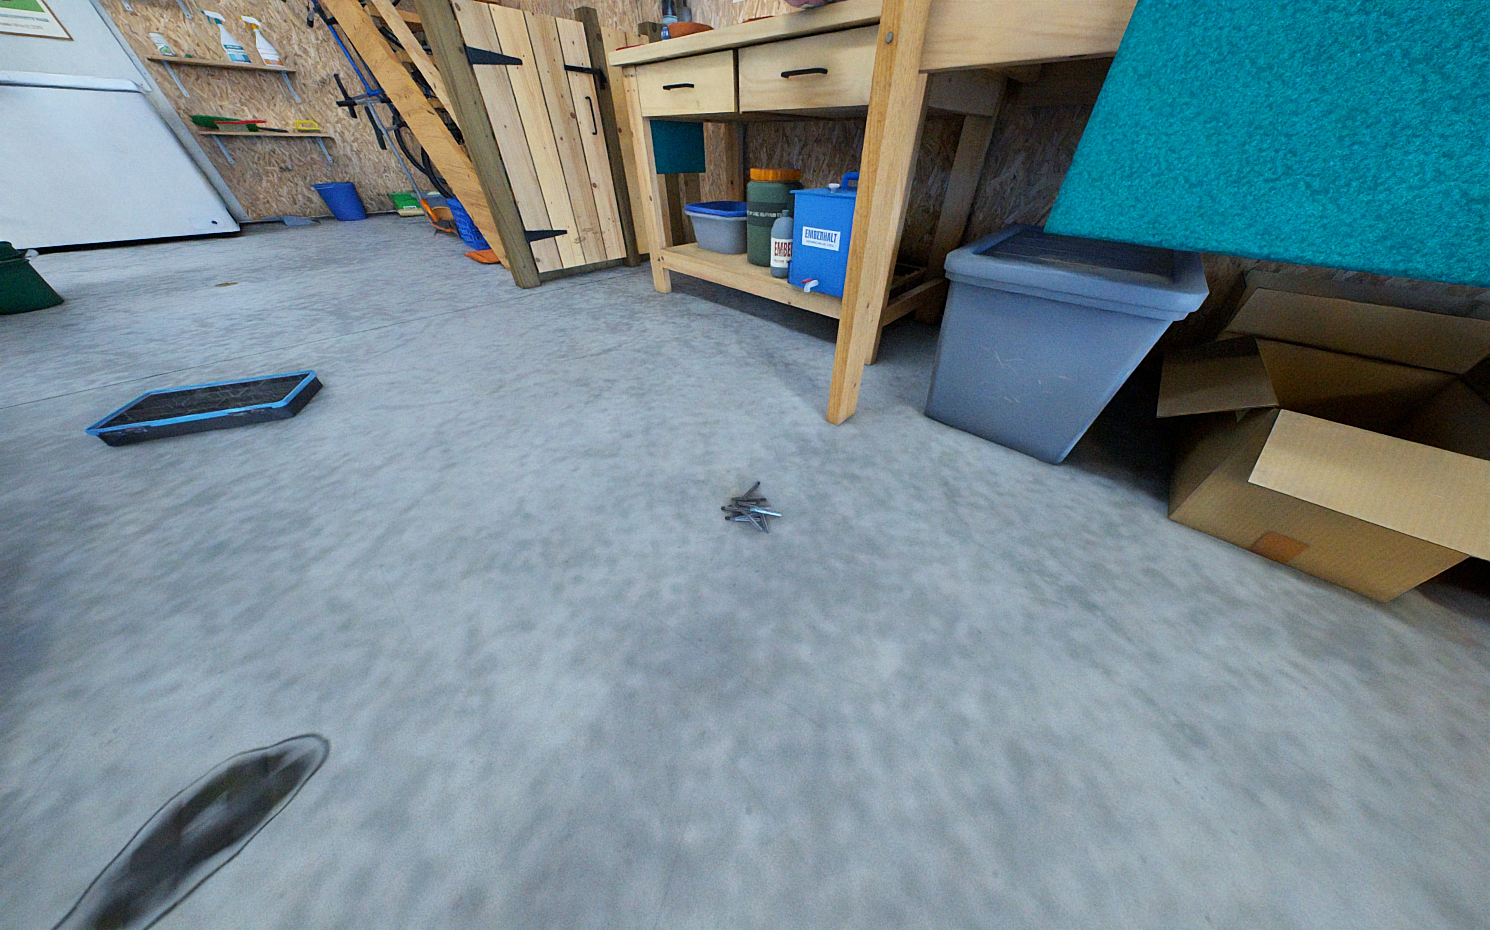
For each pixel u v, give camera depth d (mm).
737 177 1950
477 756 468
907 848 411
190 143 2954
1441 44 341
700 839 414
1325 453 579
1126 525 768
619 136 1983
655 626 596
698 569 677
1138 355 711
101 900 376
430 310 1692
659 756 470
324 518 758
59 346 1361
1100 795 446
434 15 1386
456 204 2480
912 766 465
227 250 2544
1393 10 348
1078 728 498
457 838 413
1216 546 730
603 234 2124
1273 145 418
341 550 700
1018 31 562
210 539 716
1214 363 810
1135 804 440
